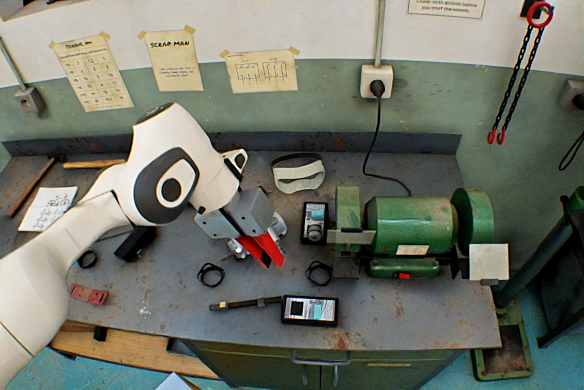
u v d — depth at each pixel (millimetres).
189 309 882
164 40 963
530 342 1523
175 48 982
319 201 1077
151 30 940
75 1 886
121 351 1481
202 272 935
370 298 869
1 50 965
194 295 906
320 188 1109
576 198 970
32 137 1302
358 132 1131
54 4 910
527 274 1305
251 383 1341
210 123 1196
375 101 1074
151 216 460
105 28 935
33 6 949
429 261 859
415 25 872
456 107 1055
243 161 627
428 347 774
